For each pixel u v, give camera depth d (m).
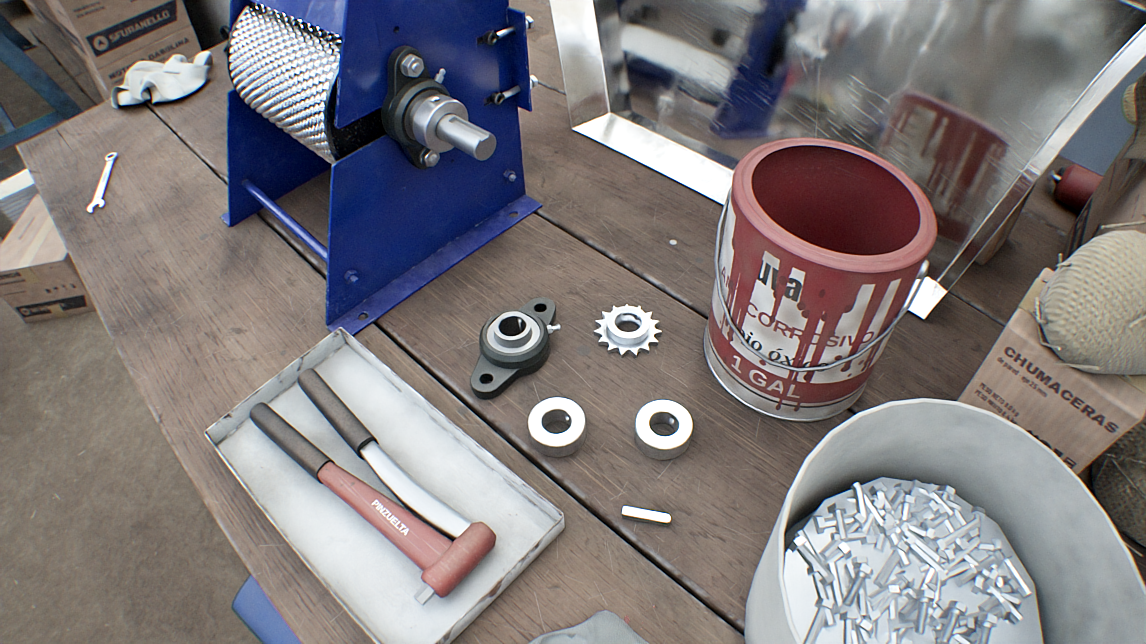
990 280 0.689
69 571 1.320
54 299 1.825
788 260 0.453
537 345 0.610
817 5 0.645
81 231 0.808
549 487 0.544
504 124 0.702
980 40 0.541
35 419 1.616
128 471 1.507
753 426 0.576
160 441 1.568
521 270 0.713
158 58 2.261
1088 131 1.860
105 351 1.782
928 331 0.641
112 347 1.792
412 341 0.652
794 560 0.437
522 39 0.622
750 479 0.542
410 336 0.657
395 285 0.699
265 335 0.664
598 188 0.804
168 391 0.618
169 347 0.657
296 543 0.511
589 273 0.707
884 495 0.459
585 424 0.563
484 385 0.599
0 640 1.213
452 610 0.475
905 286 0.459
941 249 0.665
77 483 1.480
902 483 0.463
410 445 0.572
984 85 0.558
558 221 0.766
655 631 0.462
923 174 0.646
